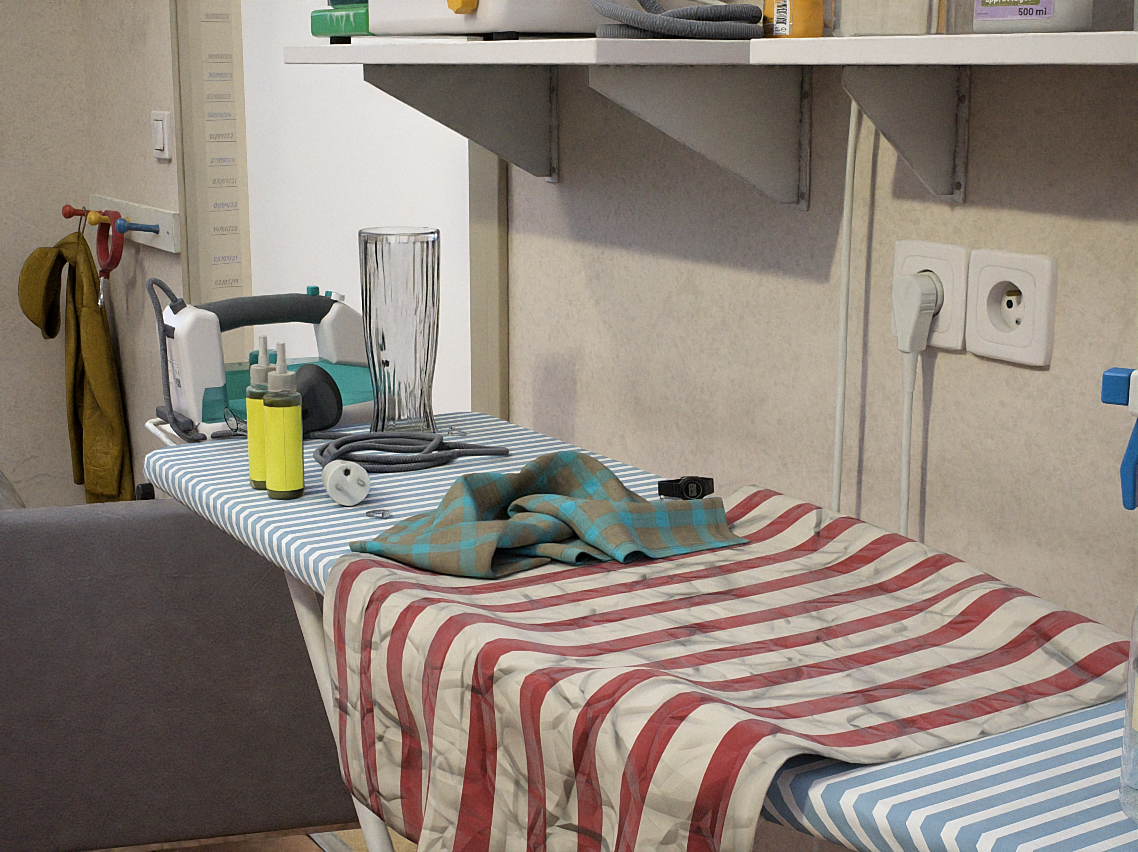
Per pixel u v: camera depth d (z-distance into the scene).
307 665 2.067
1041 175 1.250
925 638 1.076
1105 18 1.185
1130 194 1.183
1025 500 1.300
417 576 1.185
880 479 1.440
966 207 1.319
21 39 3.225
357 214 3.072
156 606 2.009
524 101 1.805
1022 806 0.836
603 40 1.248
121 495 3.310
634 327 1.739
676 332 1.676
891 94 1.272
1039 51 1.020
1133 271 1.188
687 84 1.401
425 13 1.508
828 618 1.117
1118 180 1.191
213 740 2.059
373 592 1.147
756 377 1.573
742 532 1.316
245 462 1.557
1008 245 1.286
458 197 3.176
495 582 1.192
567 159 1.814
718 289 1.608
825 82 1.445
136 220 3.064
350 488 1.396
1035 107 1.248
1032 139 1.254
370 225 3.090
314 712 2.082
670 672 1.004
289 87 2.960
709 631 1.091
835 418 1.482
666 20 1.299
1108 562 1.236
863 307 1.435
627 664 1.027
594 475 1.378
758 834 1.650
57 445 3.404
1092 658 1.013
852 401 1.460
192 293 2.873
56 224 3.323
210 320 1.652
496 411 1.984
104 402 3.226
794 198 1.483
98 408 3.274
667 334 1.689
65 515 1.978
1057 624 1.053
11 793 2.013
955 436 1.357
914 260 1.363
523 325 1.935
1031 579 1.304
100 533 1.984
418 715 1.092
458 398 3.254
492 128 1.790
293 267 3.025
